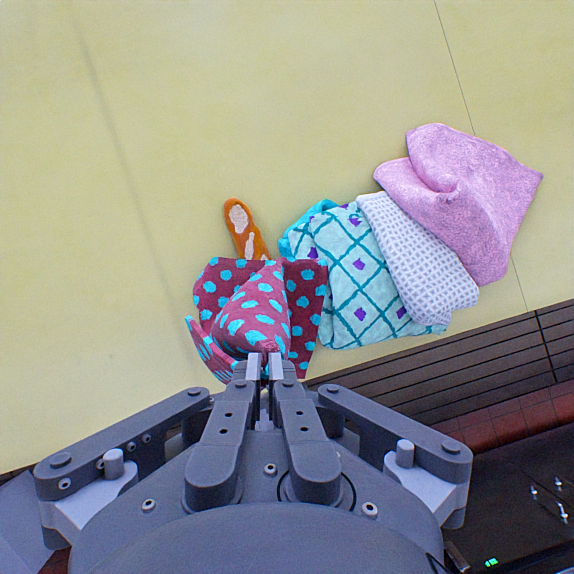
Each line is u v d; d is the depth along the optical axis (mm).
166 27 428
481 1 460
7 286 418
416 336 460
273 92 440
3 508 1154
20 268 419
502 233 402
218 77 434
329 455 82
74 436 426
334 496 76
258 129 439
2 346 418
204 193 435
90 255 425
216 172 436
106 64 423
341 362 452
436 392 1451
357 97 449
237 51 436
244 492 80
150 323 432
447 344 1446
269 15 438
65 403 425
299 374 423
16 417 421
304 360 412
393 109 453
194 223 434
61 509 82
